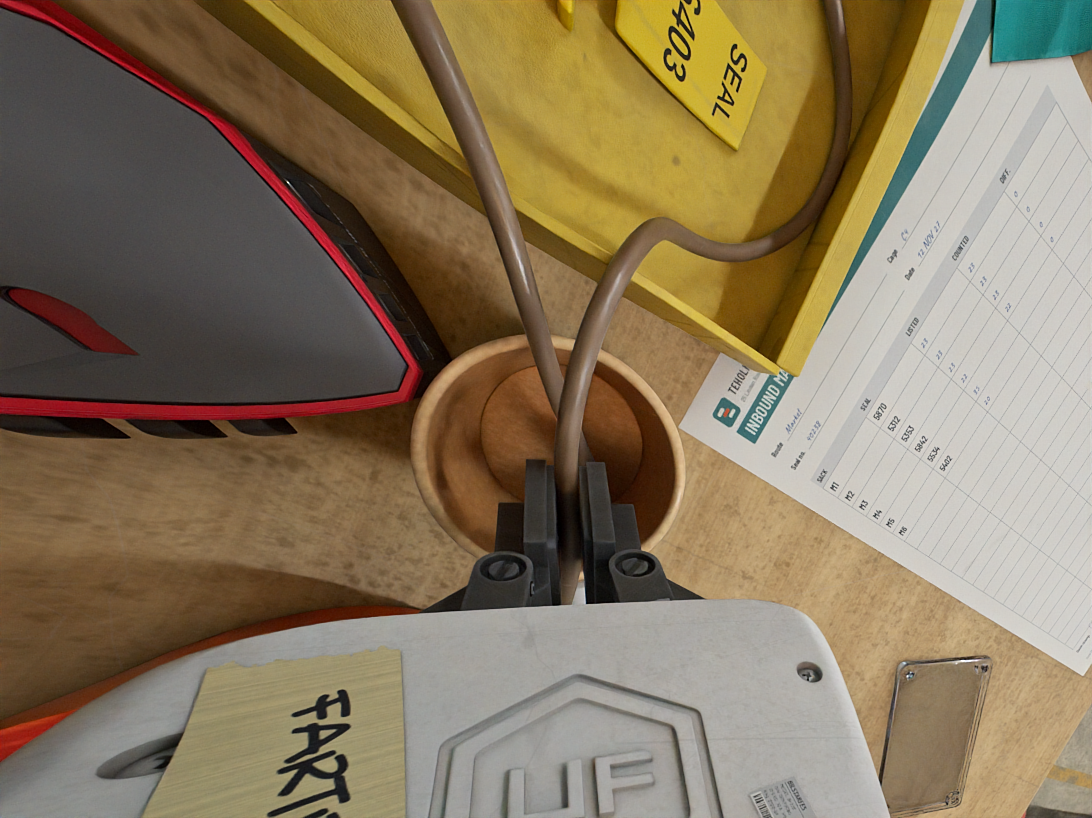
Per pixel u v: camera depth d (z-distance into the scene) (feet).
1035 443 1.015
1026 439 1.004
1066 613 1.197
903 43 0.663
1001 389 0.950
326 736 0.272
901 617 1.045
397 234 0.621
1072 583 1.173
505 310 0.669
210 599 0.681
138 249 0.476
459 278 0.646
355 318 0.505
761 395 0.811
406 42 0.584
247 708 0.277
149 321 0.485
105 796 0.255
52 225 0.470
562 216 0.504
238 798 0.252
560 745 0.298
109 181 0.468
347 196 0.607
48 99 0.459
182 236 0.477
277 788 0.255
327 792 0.255
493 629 0.336
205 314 0.488
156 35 0.574
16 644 0.668
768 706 0.350
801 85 0.684
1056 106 0.821
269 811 0.249
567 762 0.289
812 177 0.721
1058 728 1.328
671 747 0.314
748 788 0.306
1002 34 0.763
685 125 0.657
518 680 0.316
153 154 0.467
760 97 0.674
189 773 0.258
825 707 0.364
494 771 0.279
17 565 0.647
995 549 1.067
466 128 0.430
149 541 0.655
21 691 0.682
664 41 0.618
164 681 0.285
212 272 0.483
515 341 0.530
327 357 0.508
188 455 0.638
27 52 0.456
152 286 0.481
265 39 0.493
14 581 0.651
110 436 0.520
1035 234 0.875
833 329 0.816
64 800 0.254
